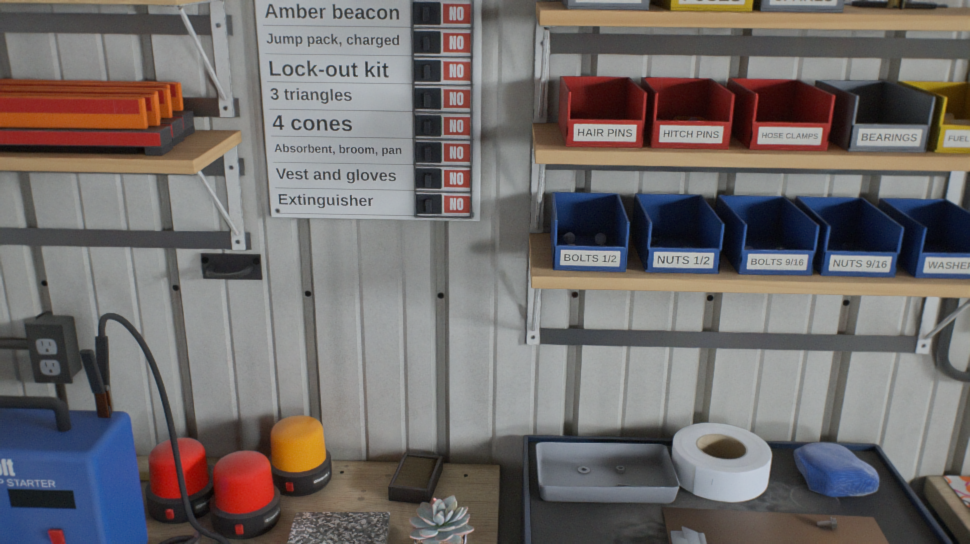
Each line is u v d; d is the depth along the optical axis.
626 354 1.513
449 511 1.294
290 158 1.395
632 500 1.371
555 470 1.459
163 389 1.308
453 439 1.579
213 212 1.446
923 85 1.310
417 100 1.353
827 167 1.174
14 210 1.456
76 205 1.450
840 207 1.377
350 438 1.585
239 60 1.360
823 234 1.245
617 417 1.553
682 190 1.410
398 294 1.486
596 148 1.193
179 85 1.334
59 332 1.477
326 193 1.413
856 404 1.529
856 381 1.514
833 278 1.245
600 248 1.249
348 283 1.482
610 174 1.403
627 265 1.288
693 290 1.240
